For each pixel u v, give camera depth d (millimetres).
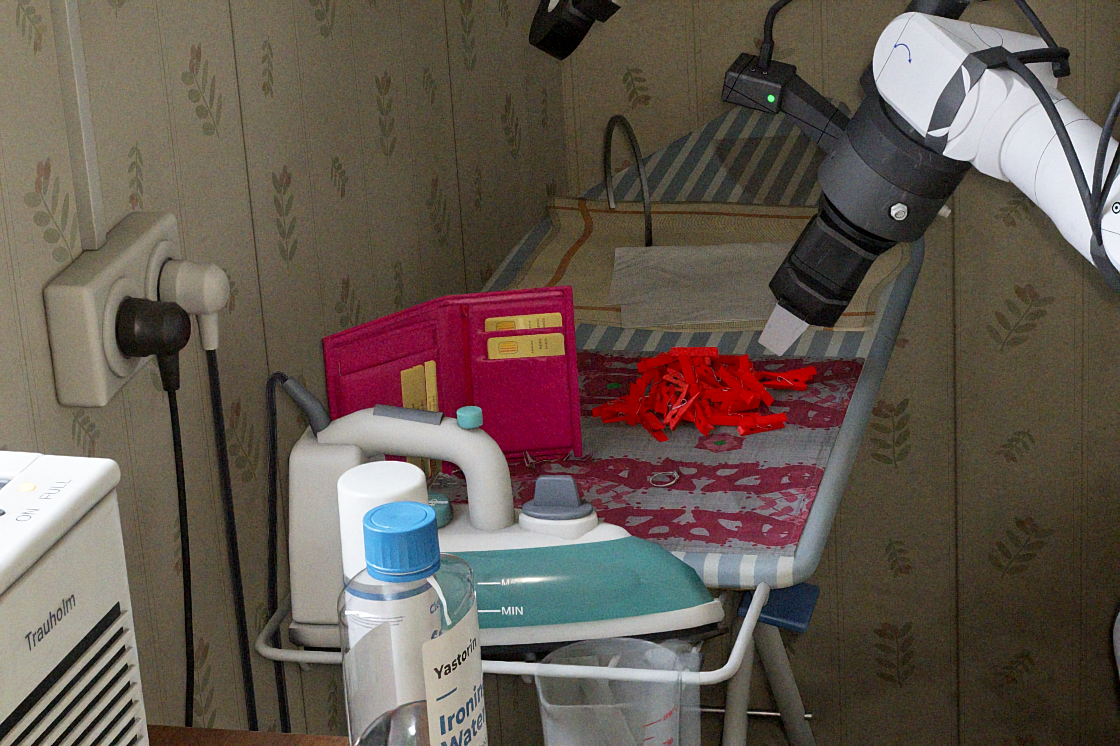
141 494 1873
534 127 2861
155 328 1726
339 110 2253
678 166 2656
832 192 1970
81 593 1280
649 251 2405
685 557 1857
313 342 2207
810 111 1975
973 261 2936
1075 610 3057
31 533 1244
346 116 2270
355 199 2299
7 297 1663
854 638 3132
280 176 2121
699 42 2917
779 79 1974
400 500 1487
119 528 1317
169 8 1896
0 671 1209
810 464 1983
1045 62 1941
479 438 1755
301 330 2179
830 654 3146
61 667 1264
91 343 1713
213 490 2003
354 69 2287
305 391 1772
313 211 2198
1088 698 3093
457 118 2585
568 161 3000
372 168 2341
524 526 1768
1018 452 3004
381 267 2373
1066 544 3031
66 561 1264
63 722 1265
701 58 2923
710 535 1884
